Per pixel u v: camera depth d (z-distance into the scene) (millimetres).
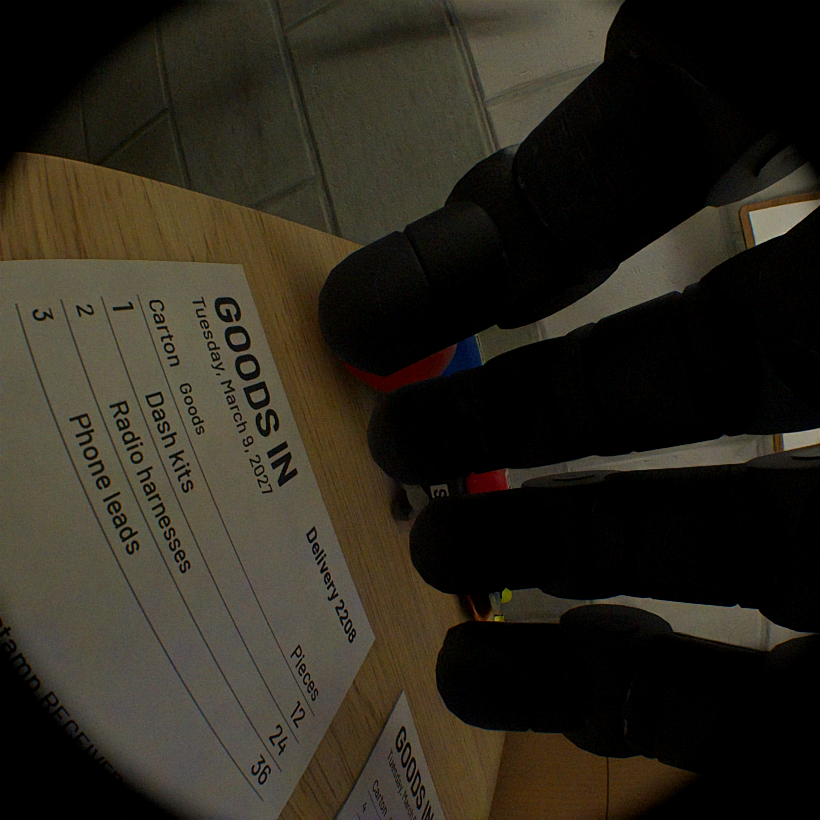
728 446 405
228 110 500
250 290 196
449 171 434
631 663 75
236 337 179
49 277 108
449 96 415
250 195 517
